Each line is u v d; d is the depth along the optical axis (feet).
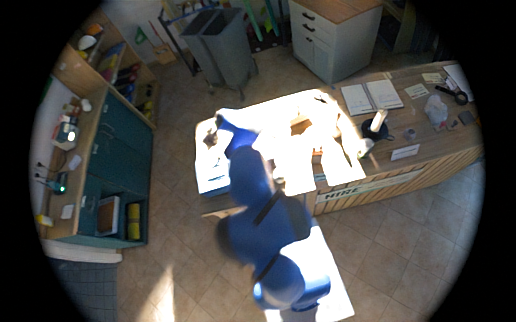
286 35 9.375
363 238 5.315
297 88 7.896
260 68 8.831
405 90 3.462
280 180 3.148
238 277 5.647
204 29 6.082
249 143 2.308
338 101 3.687
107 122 5.888
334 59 6.470
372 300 4.667
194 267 6.033
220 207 3.380
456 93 3.014
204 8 6.922
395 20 8.098
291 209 1.309
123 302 6.030
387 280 4.764
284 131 3.689
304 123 3.661
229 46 6.324
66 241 4.704
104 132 5.585
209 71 7.597
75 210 4.232
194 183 7.225
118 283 6.339
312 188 3.157
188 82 9.595
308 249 3.151
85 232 4.355
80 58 5.108
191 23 6.583
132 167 6.623
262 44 9.471
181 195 7.149
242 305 5.321
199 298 5.630
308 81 7.918
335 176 3.149
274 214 1.314
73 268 6.981
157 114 9.185
